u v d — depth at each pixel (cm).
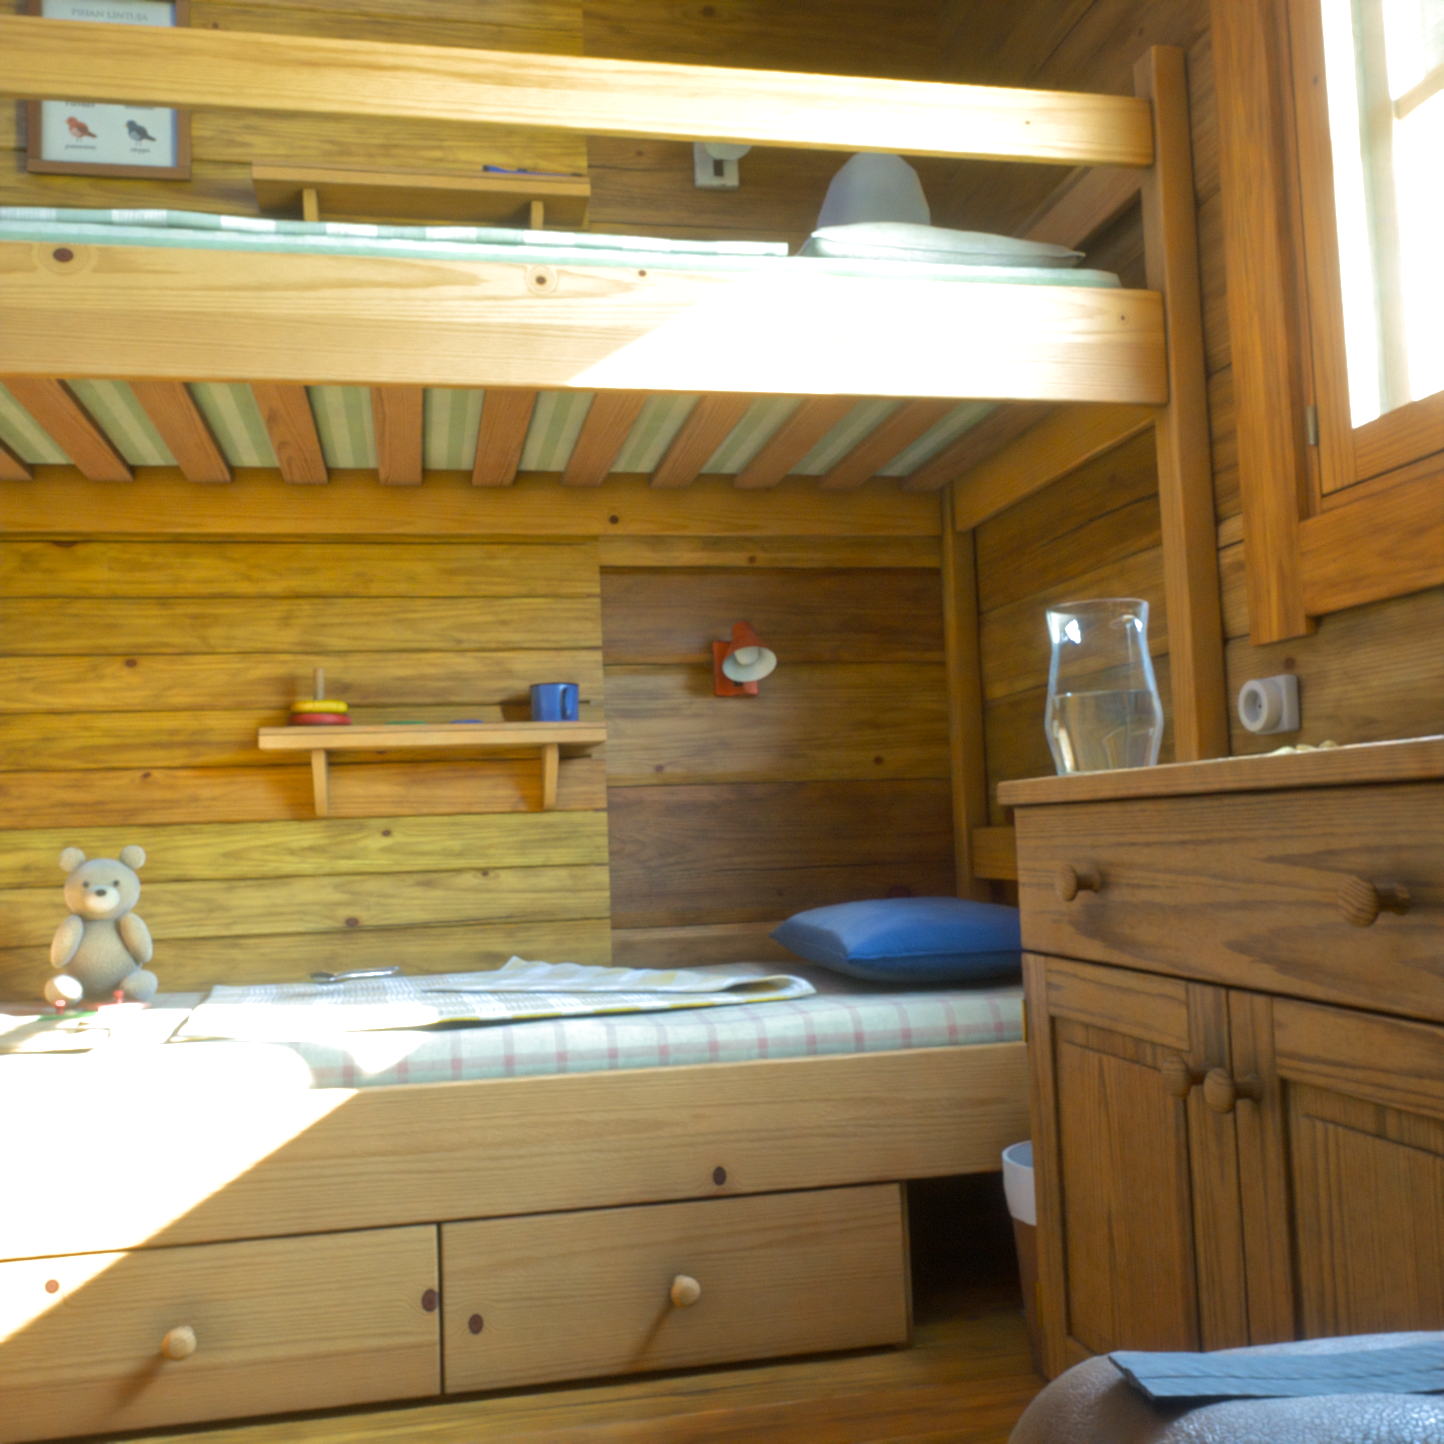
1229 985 115.5
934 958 198.0
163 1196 157.7
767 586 268.2
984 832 259.7
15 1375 153.6
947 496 270.7
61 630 242.6
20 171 247.4
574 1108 167.3
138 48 167.3
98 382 197.5
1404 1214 93.5
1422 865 90.8
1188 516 188.6
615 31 271.1
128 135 250.7
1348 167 164.5
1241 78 178.5
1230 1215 113.3
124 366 164.1
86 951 217.1
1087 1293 138.6
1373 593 156.5
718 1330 168.8
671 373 177.0
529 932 254.0
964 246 203.6
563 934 255.2
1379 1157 95.8
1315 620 168.9
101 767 242.3
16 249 162.8
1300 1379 26.5
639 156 270.0
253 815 246.3
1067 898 133.2
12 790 239.0
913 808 270.3
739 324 179.3
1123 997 129.8
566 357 174.5
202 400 207.0
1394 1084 93.9
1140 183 199.9
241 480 247.3
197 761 245.2
